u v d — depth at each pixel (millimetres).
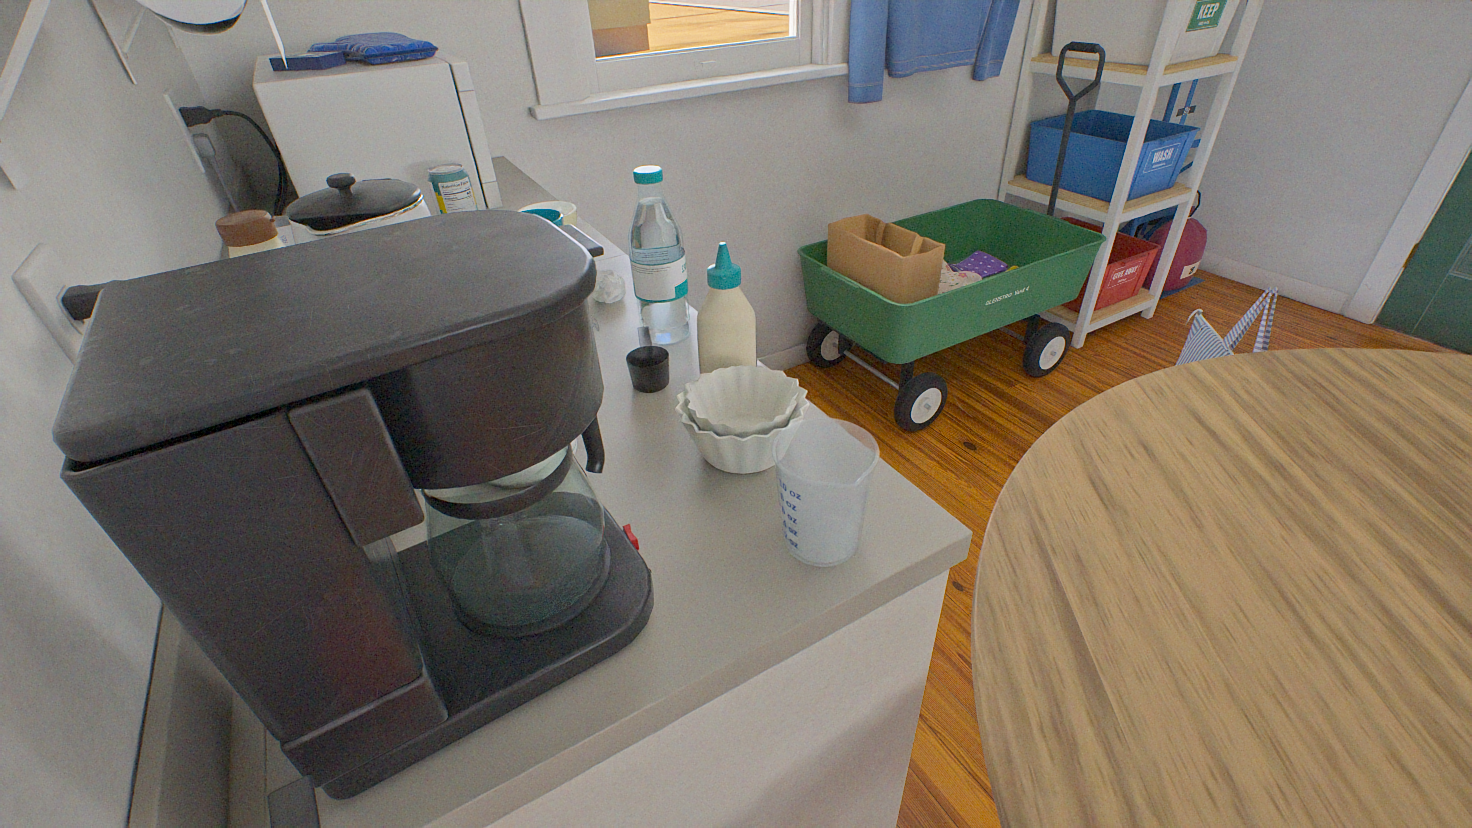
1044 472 851
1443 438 873
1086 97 2609
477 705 410
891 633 560
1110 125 2544
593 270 345
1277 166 2678
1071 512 791
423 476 342
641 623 469
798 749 578
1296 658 623
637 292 788
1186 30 2010
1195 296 2831
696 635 476
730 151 1950
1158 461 859
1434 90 2236
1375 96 2365
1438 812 512
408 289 326
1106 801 528
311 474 288
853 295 1982
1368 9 2310
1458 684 596
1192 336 1919
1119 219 2246
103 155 632
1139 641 645
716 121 1883
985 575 719
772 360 2421
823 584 509
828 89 2015
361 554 321
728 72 1882
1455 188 2267
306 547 301
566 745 414
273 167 1426
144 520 260
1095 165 2288
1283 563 715
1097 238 2182
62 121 564
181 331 298
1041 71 2289
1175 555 730
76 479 242
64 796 290
